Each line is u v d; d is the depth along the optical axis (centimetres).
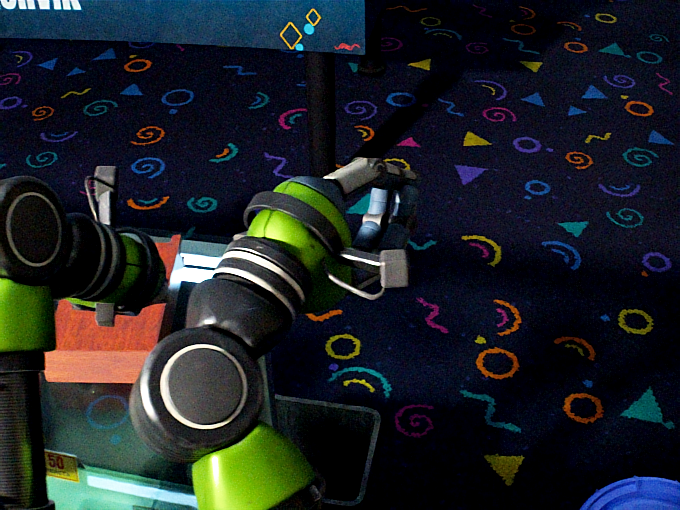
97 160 286.4
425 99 311.3
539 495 185.8
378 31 315.6
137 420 53.4
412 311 230.4
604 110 305.5
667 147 287.6
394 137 292.8
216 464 50.1
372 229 68.4
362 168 64.2
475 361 216.5
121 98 316.8
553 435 198.2
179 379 50.4
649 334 221.7
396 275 55.9
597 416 201.9
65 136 298.3
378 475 191.3
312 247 57.6
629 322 225.3
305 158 284.2
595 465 191.2
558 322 226.1
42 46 352.9
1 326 55.1
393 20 360.6
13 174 281.8
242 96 315.1
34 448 56.8
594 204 263.9
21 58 345.5
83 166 284.0
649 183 271.9
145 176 278.6
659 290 234.3
